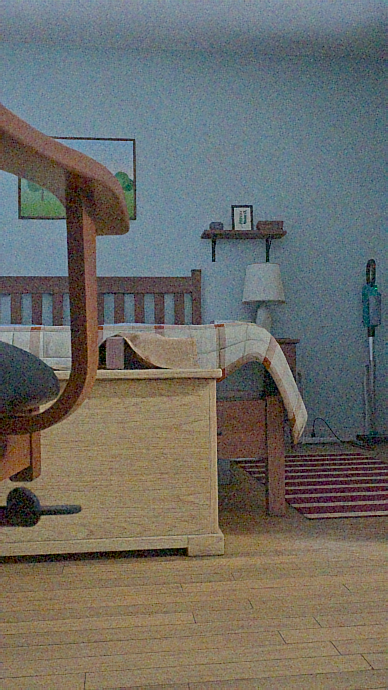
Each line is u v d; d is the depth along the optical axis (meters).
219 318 4.137
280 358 2.096
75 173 0.535
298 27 3.921
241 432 2.096
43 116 4.056
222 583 1.443
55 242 4.035
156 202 4.119
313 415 4.185
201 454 1.678
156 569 1.551
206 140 4.172
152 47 4.140
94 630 1.193
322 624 1.206
